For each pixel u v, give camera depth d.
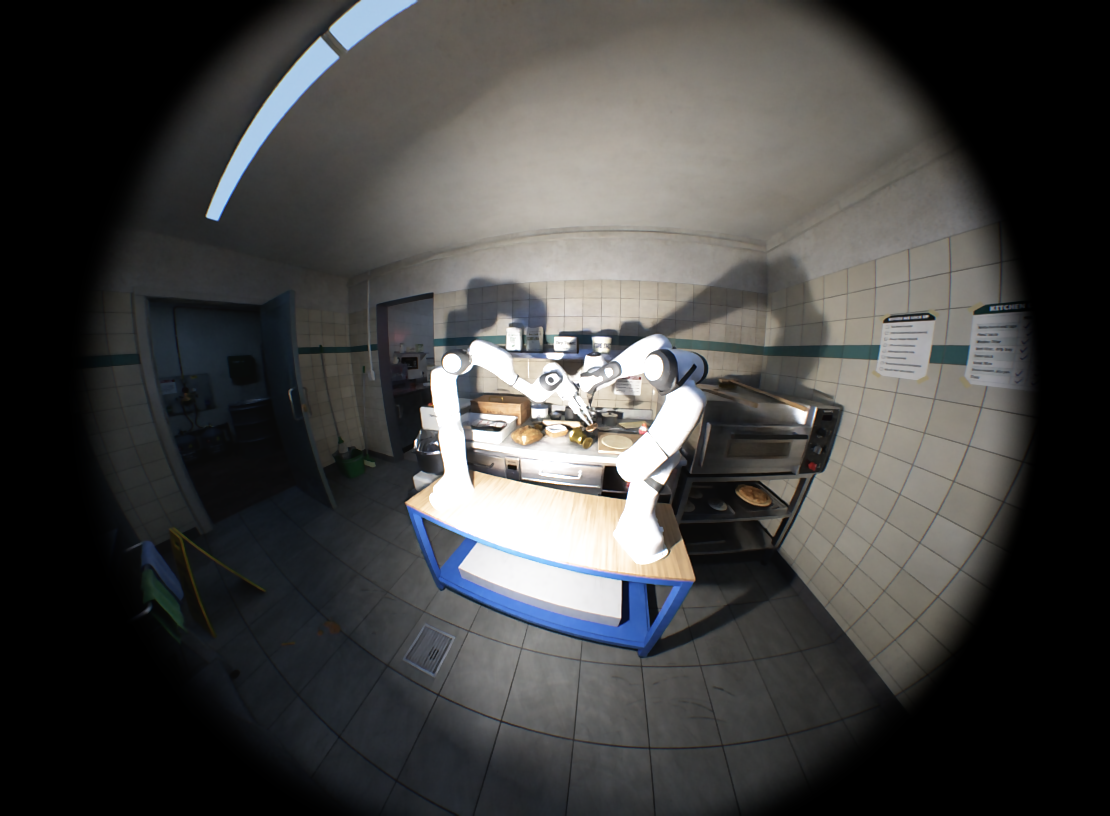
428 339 3.554
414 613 0.750
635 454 0.581
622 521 0.676
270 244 0.907
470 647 0.646
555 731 0.356
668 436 0.514
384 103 0.385
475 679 0.516
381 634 0.601
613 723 0.371
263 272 1.042
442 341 1.808
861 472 0.536
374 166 0.655
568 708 0.433
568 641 0.707
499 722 0.375
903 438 0.375
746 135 0.466
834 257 0.641
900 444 0.384
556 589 0.819
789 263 0.959
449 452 0.792
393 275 1.791
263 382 2.159
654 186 0.907
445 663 0.556
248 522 0.868
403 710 0.346
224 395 1.587
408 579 0.935
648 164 0.760
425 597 0.852
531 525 0.739
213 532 0.641
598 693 0.482
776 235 1.015
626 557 0.582
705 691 0.414
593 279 1.475
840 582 0.477
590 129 0.605
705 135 0.530
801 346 0.950
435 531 1.360
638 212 1.171
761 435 0.718
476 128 0.583
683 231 1.267
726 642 0.578
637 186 0.930
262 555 0.707
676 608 0.503
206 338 1.305
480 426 1.293
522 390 0.922
